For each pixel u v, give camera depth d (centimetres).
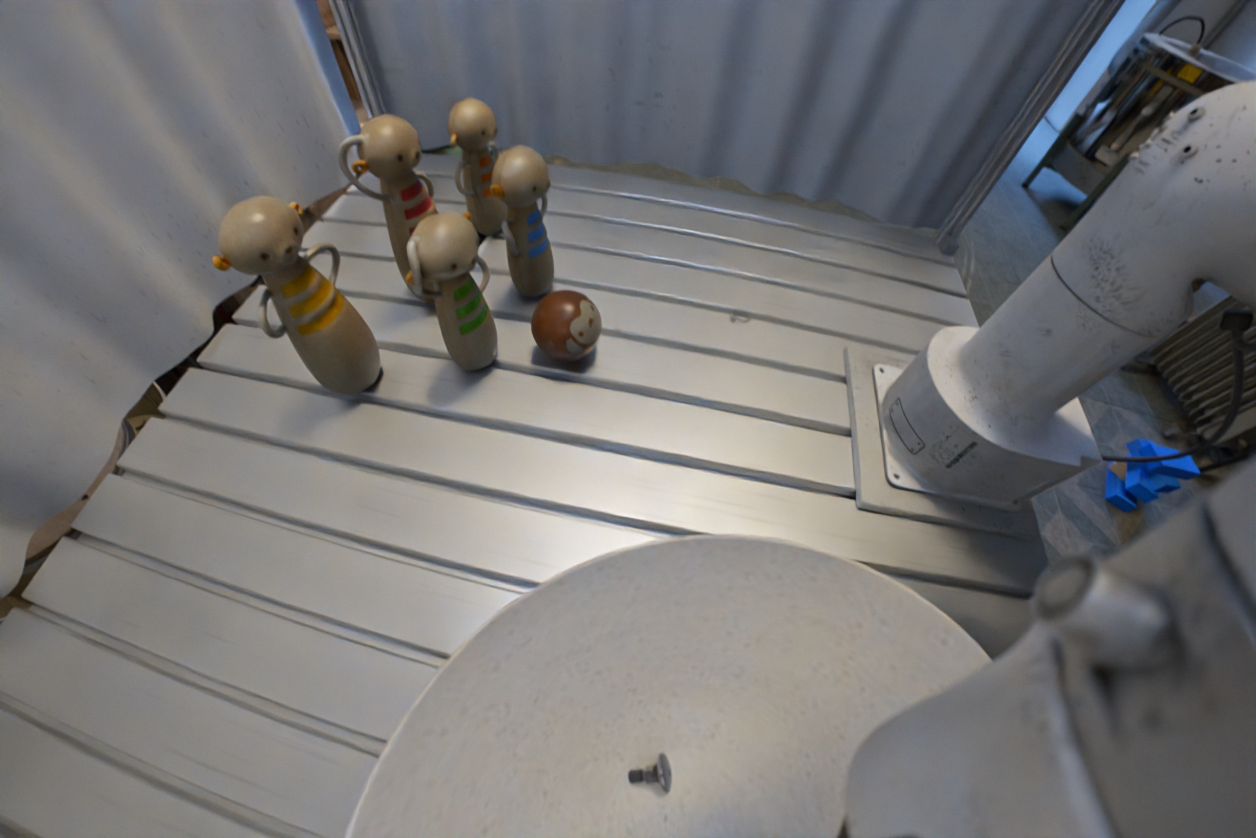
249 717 24.6
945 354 31.7
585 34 44.9
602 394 38.5
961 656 17.4
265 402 36.6
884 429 36.3
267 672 26.1
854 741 21.0
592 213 52.0
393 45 47.8
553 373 39.9
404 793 15.0
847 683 21.0
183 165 34.9
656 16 43.7
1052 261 22.9
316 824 22.1
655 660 22.6
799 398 39.3
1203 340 133.8
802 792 22.3
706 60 45.5
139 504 31.1
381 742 25.6
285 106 43.3
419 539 31.4
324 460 35.4
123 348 33.8
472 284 32.8
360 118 120.2
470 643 16.5
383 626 28.2
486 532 31.9
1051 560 116.3
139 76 29.8
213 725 24.2
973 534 33.3
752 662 22.8
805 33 40.3
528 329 41.9
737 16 41.1
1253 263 15.1
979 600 30.6
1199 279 156.7
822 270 48.9
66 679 24.4
